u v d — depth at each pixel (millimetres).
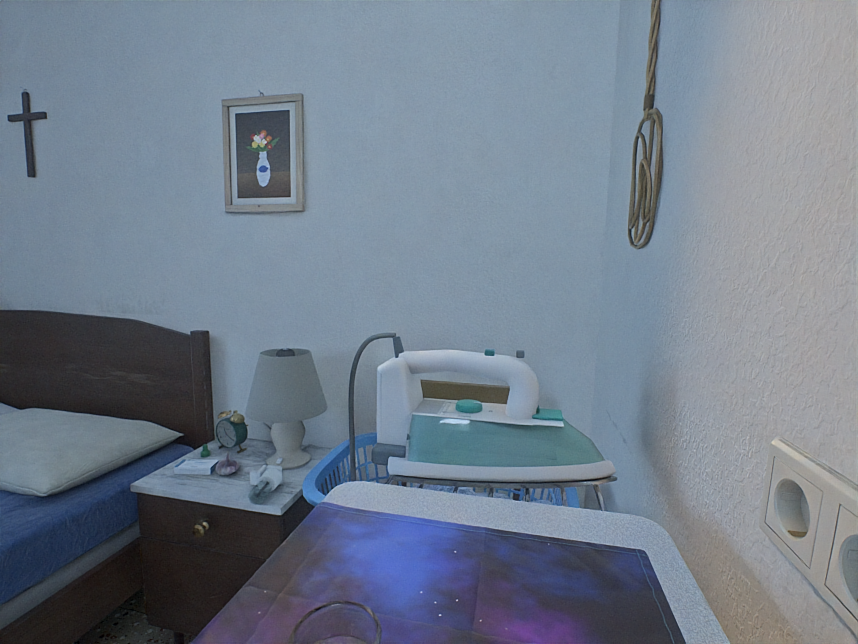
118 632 1268
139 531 1208
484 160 1161
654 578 325
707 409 461
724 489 414
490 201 1171
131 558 1143
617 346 910
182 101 1333
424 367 517
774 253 351
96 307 1505
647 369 687
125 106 1379
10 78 1465
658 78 700
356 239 1267
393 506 424
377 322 1285
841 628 252
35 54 1430
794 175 329
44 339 1516
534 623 281
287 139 1263
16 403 1586
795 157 329
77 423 1250
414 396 529
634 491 723
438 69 1156
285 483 1114
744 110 412
